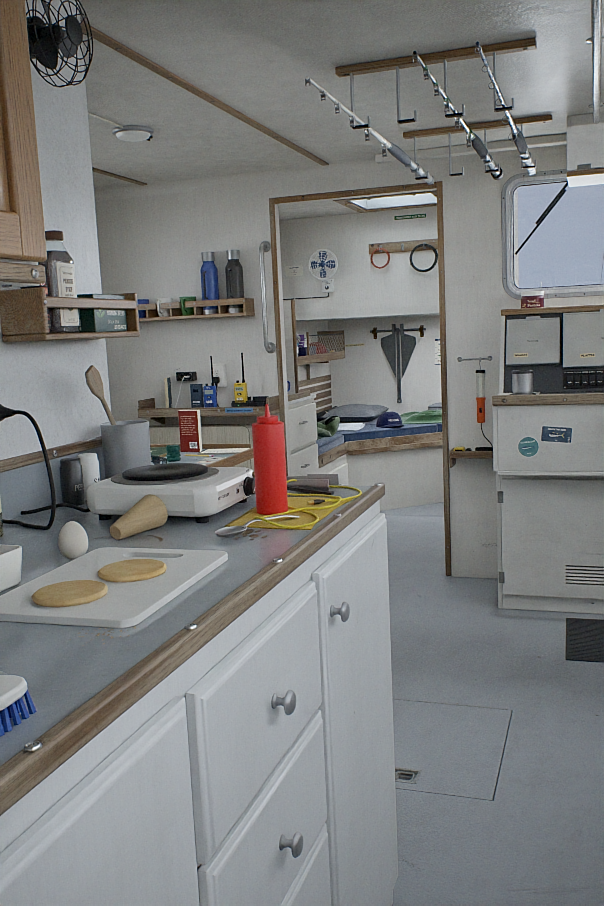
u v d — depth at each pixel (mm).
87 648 888
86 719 713
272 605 1160
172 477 1501
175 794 849
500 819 2146
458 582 4134
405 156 3110
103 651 877
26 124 1101
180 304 4392
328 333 6581
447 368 4095
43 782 679
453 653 3244
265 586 1099
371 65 2538
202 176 4239
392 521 5501
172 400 4577
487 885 1896
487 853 2011
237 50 2385
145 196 4451
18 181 1086
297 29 2241
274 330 4339
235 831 1008
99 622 951
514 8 2163
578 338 3666
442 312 4054
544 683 2938
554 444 3457
